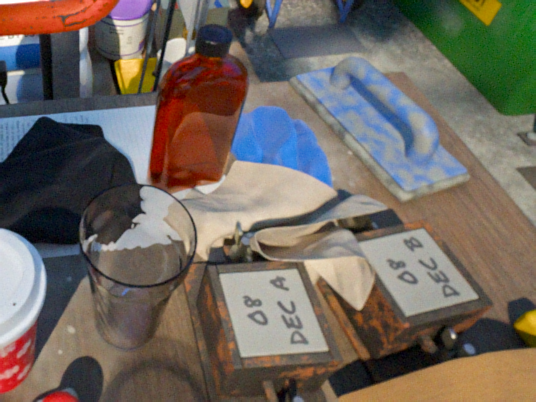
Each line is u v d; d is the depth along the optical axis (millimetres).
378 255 480
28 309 378
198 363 487
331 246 477
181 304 527
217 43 484
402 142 657
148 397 466
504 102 1915
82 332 507
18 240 408
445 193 626
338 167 654
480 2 1978
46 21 347
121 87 1769
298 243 534
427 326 445
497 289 540
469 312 445
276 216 560
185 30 1584
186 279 538
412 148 625
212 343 466
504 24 1889
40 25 348
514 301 531
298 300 450
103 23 1843
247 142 645
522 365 423
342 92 722
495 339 504
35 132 679
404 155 642
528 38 1803
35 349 495
